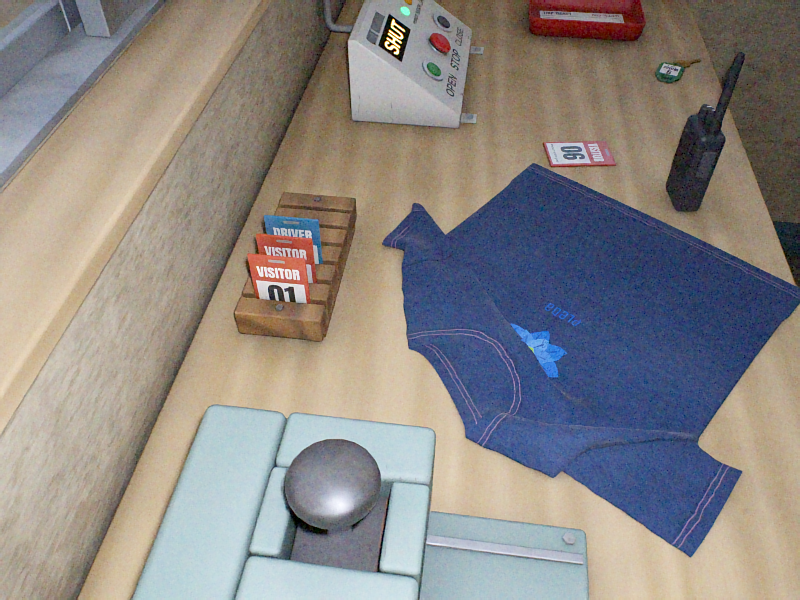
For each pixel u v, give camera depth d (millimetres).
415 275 785
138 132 532
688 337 725
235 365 705
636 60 1156
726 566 558
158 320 657
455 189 909
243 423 478
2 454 444
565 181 916
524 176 925
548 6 1293
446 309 749
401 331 737
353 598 395
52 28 602
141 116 548
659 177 926
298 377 695
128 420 615
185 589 399
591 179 924
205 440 469
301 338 717
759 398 674
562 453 608
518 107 1052
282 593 397
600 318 745
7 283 416
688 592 544
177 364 712
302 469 394
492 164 948
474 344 717
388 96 988
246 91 839
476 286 765
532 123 1020
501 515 590
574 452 607
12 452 454
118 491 608
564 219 861
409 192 905
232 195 826
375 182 921
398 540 419
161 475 618
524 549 534
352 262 812
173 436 647
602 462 622
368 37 960
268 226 727
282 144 984
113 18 623
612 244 828
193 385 688
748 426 651
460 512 593
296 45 1038
